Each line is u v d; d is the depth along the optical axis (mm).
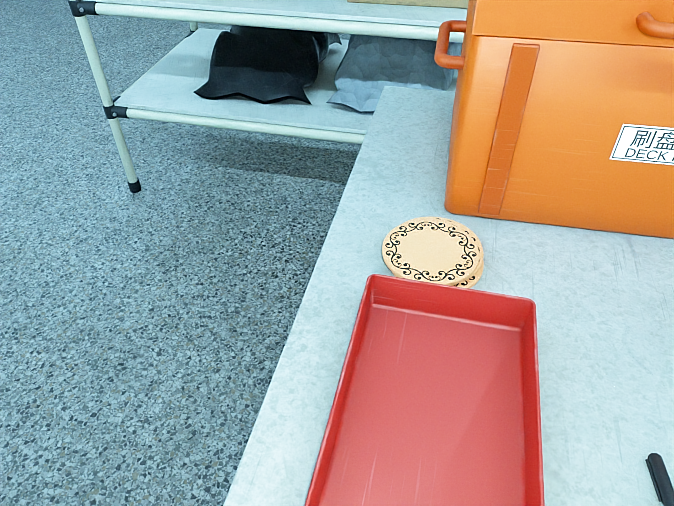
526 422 424
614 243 596
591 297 537
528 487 385
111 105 1502
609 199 579
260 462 416
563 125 534
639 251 586
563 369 475
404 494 393
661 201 568
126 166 1632
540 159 564
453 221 612
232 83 1481
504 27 485
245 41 1492
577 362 480
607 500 391
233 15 1243
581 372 472
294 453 421
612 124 524
